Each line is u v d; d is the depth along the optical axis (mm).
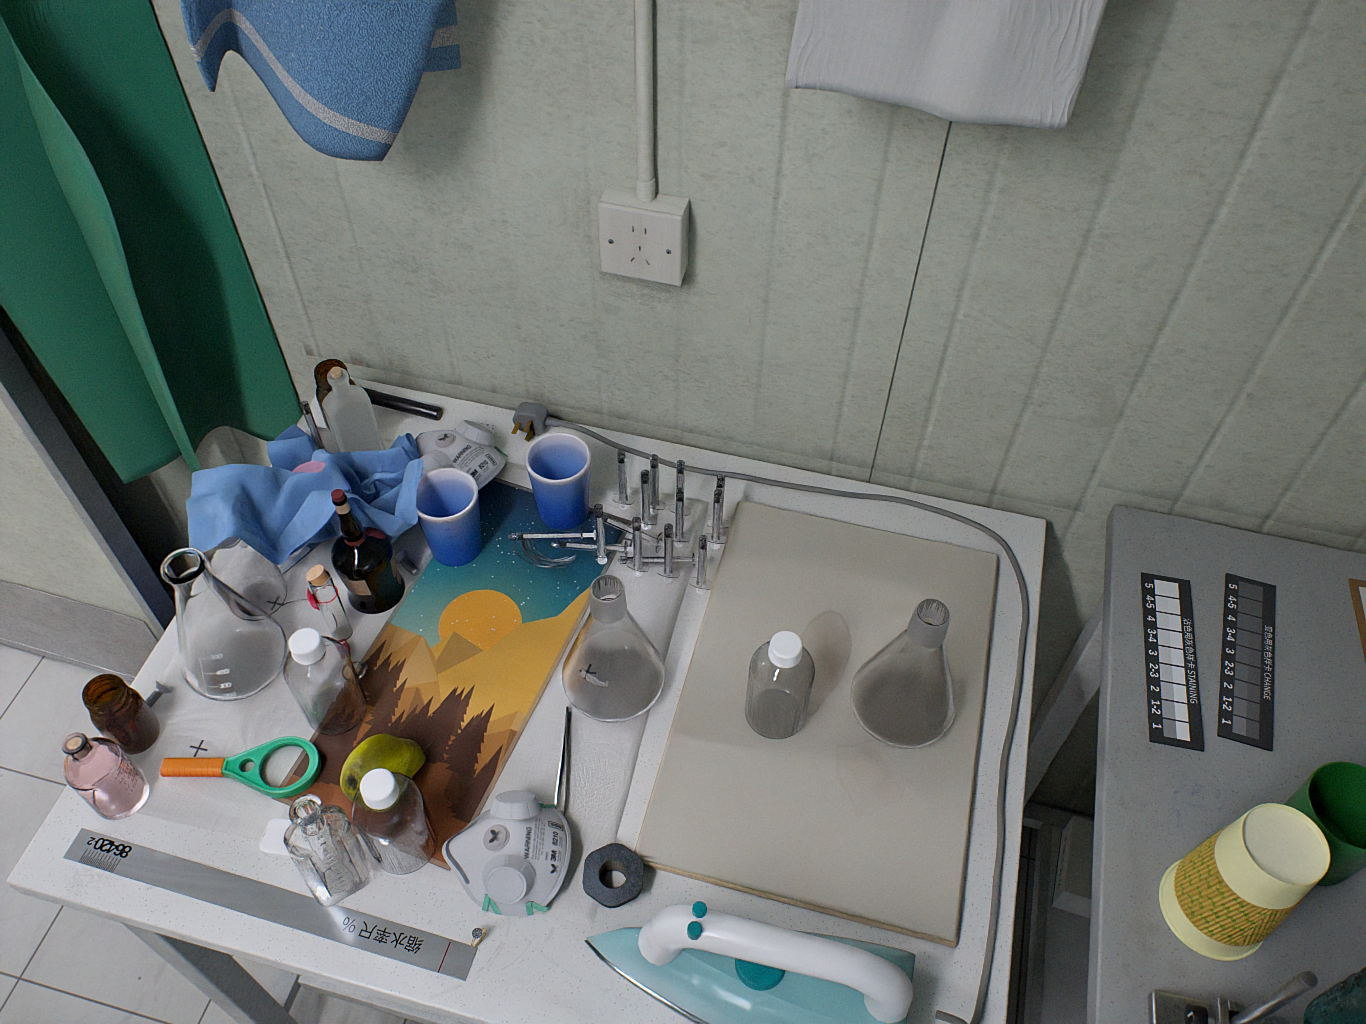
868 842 1048
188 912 1018
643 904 1026
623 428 1404
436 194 1189
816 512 1305
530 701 1147
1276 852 867
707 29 968
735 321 1218
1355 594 1178
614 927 1014
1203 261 1017
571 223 1172
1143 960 952
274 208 1266
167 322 1442
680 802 1070
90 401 1450
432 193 1189
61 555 1720
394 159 1167
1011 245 1056
